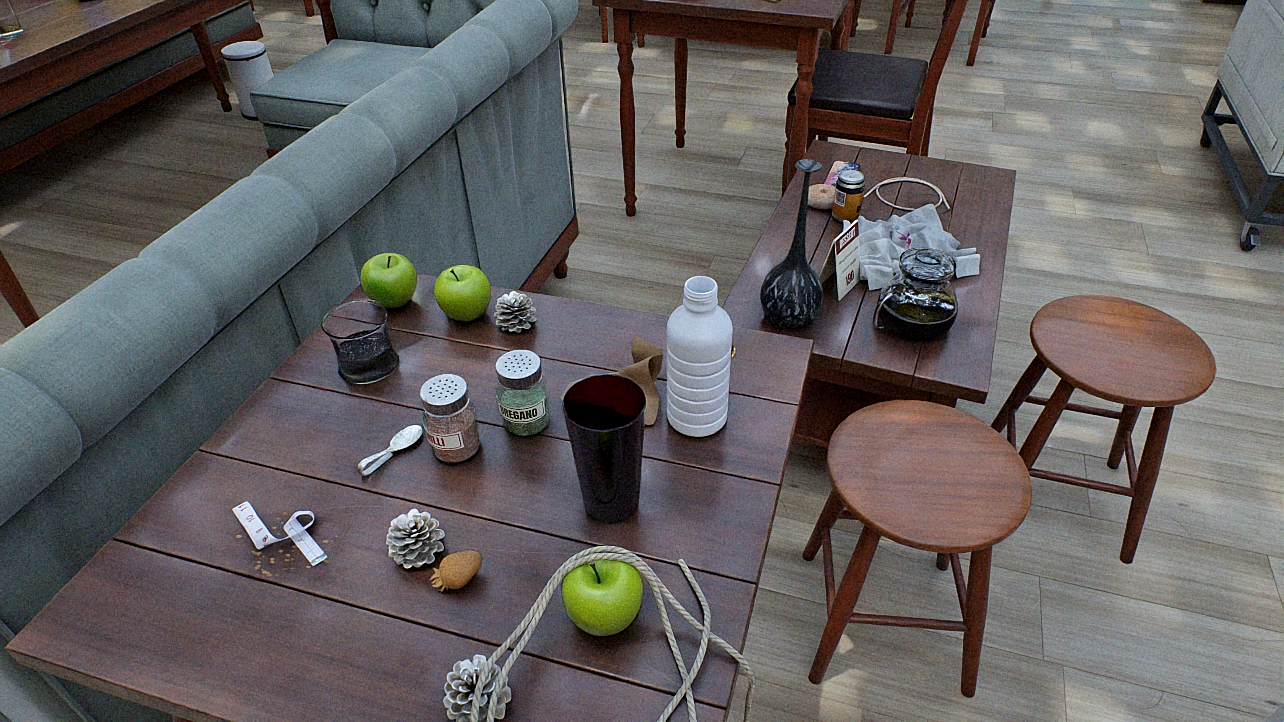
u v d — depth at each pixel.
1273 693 1.534
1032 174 3.074
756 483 0.962
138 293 1.034
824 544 1.632
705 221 2.857
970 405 2.135
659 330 1.185
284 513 0.939
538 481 0.970
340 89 2.722
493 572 0.874
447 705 0.736
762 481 0.967
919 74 2.640
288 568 0.882
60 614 0.844
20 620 0.996
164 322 1.044
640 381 1.064
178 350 1.068
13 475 0.882
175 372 1.141
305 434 1.036
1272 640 1.616
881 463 1.373
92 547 1.075
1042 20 4.359
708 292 0.902
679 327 0.928
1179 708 1.515
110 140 3.430
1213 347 2.296
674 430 1.031
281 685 0.781
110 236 2.847
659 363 1.056
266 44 4.277
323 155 1.316
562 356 1.144
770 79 3.810
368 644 0.812
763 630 1.651
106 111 3.282
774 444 1.010
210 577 0.875
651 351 1.072
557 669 0.789
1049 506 1.878
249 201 1.198
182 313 1.066
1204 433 2.045
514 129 2.047
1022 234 2.759
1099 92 3.635
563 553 0.891
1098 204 2.900
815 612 1.680
